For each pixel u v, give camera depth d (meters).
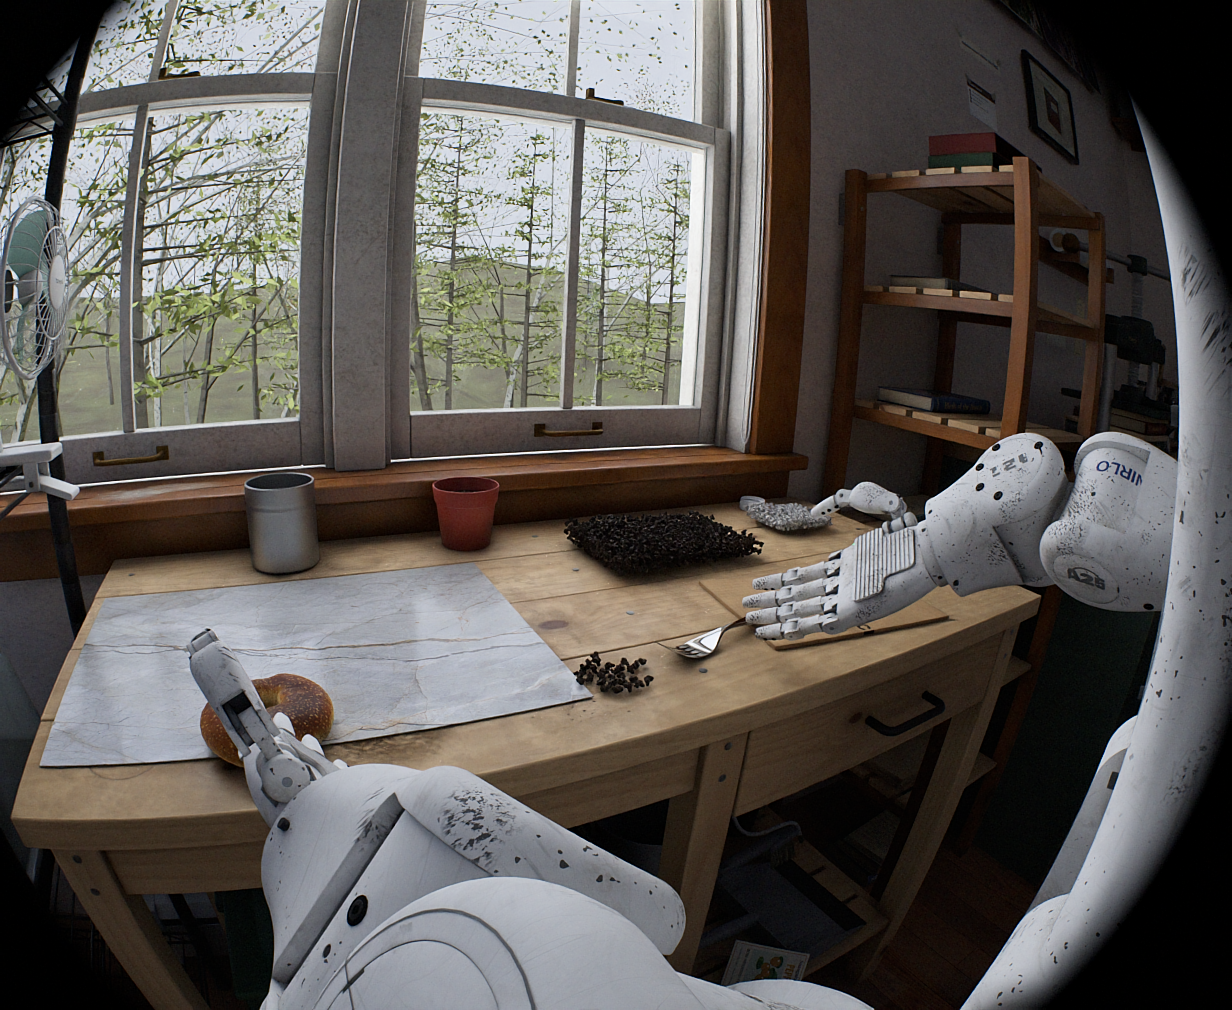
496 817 0.126
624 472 0.989
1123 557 0.306
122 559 0.720
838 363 1.153
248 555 0.771
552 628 0.638
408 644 0.585
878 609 0.483
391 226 0.850
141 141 0.675
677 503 1.088
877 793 1.146
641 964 0.066
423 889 0.121
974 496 0.417
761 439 1.129
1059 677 1.107
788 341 1.101
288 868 0.168
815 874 1.019
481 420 1.003
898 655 0.596
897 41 1.068
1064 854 0.224
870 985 0.935
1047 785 1.109
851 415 1.169
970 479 0.431
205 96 0.693
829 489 1.206
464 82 0.845
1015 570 0.419
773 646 0.609
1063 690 1.096
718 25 1.021
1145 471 0.314
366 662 0.548
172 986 0.368
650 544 0.803
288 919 0.148
